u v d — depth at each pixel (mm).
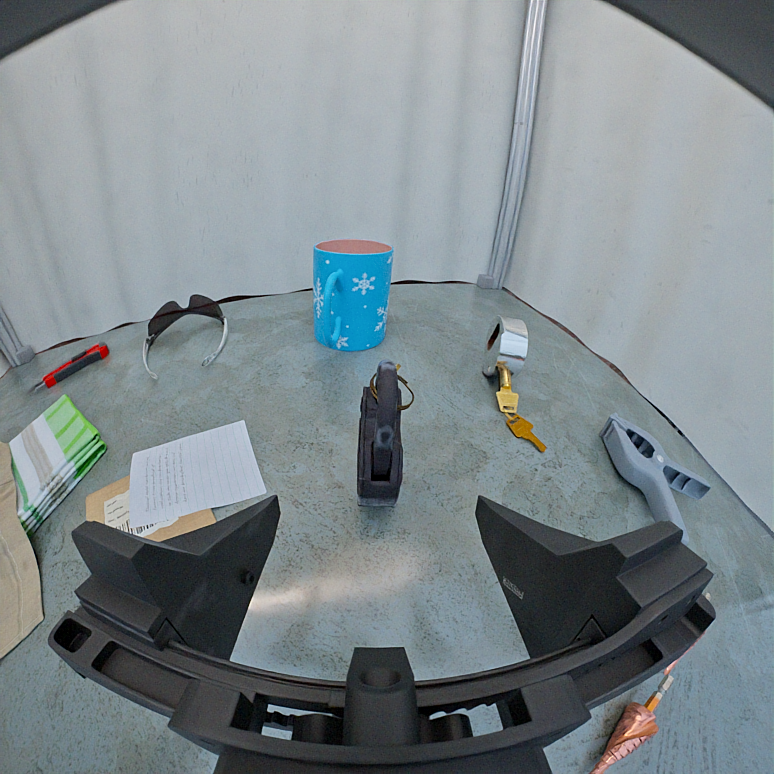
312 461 226
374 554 170
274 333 378
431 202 500
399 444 164
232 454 218
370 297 322
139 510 150
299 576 150
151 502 160
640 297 343
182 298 419
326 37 217
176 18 113
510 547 84
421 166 451
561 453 253
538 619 60
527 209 521
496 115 389
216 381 288
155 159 249
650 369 336
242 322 398
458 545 179
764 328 145
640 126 206
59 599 72
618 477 226
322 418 265
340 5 179
